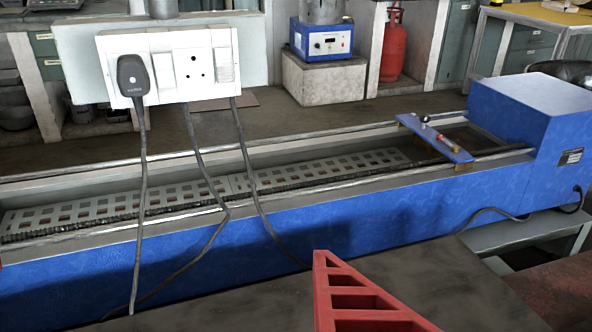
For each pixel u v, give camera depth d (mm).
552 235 1193
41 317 817
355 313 80
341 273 98
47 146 2828
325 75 3399
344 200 931
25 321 809
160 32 475
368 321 79
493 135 1214
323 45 3295
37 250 766
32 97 2690
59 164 2621
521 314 671
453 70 3821
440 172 1025
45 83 2715
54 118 2801
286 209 885
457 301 692
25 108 3013
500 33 3787
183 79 509
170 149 2811
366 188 959
